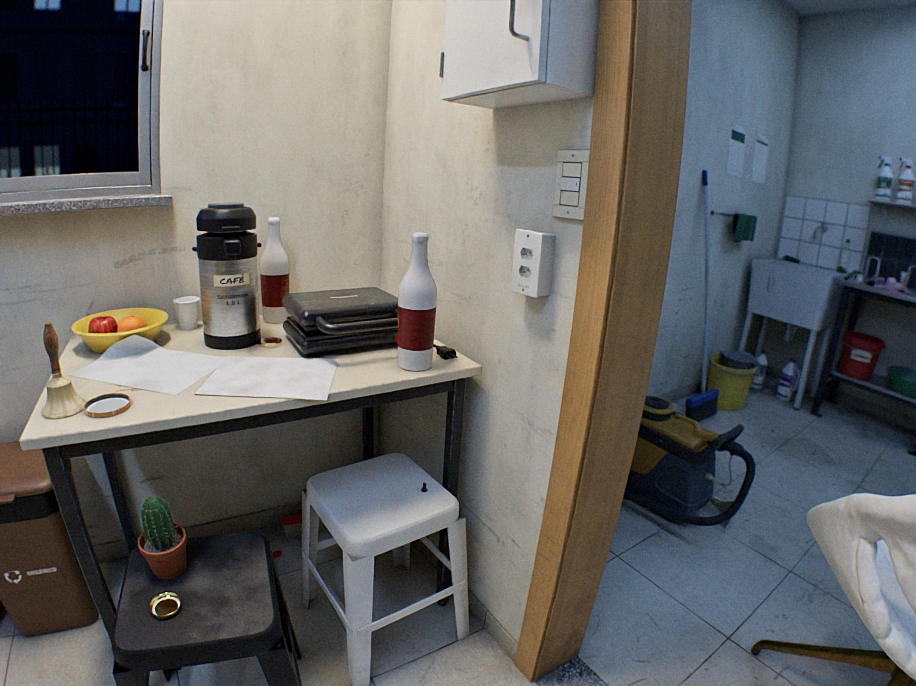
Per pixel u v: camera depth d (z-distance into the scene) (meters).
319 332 1.070
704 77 2.184
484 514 1.176
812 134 2.750
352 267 1.493
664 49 0.696
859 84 2.416
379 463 1.214
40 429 0.655
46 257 1.020
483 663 1.107
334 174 1.380
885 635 0.598
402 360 1.027
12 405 1.046
